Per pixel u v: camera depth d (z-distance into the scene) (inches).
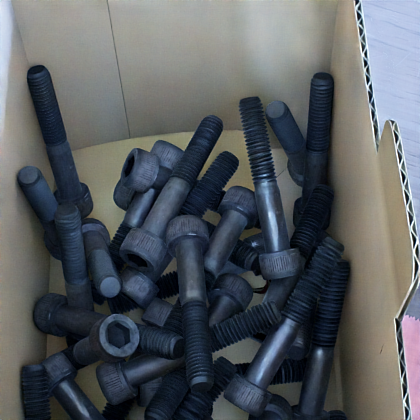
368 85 13.01
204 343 14.16
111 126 17.85
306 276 14.88
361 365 14.46
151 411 14.41
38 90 15.94
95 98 17.09
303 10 15.43
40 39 15.65
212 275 15.47
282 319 14.86
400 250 11.31
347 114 14.93
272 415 14.98
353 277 15.05
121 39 15.92
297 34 15.94
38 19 15.22
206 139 16.20
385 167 11.96
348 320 15.75
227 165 16.14
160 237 15.44
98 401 16.08
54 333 15.68
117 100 17.17
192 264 14.97
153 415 14.37
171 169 16.32
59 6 14.98
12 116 14.76
